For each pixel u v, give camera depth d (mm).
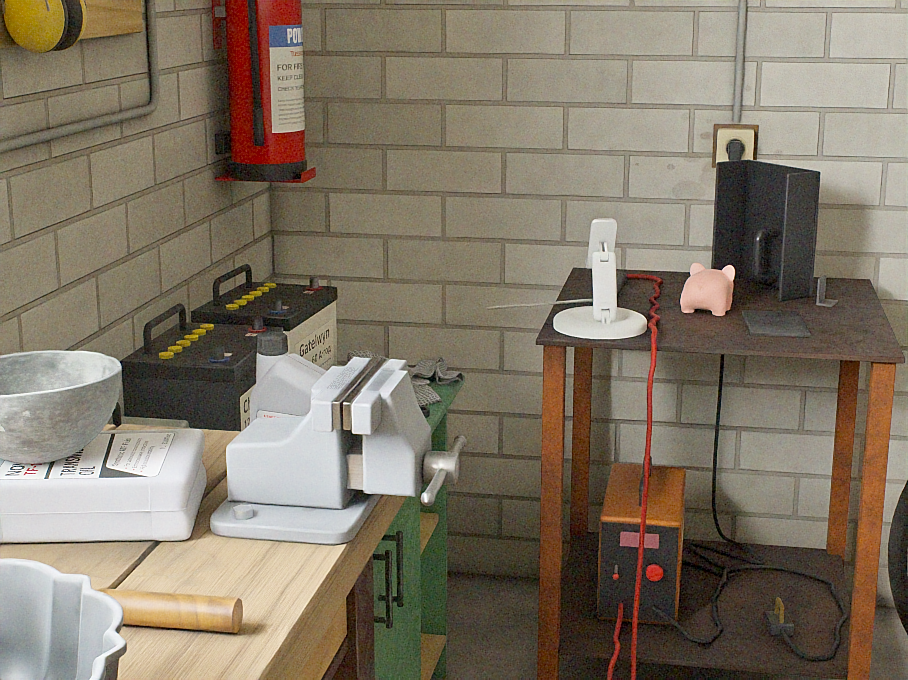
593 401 3105
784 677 2799
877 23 2799
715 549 2969
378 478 1239
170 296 2578
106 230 2293
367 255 3115
